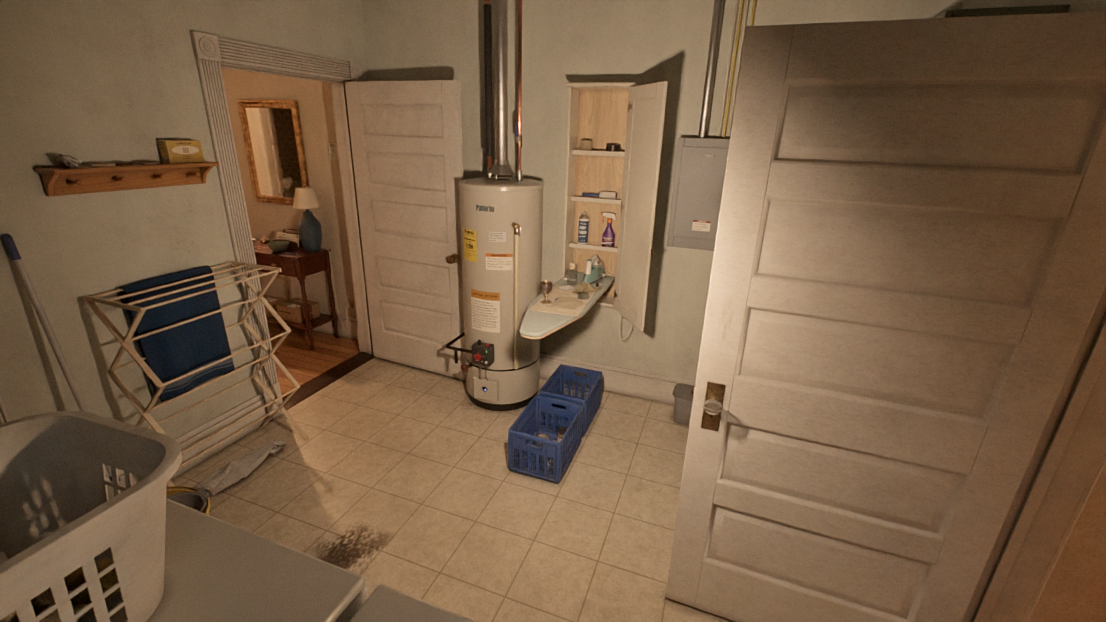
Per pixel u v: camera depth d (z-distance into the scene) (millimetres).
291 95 3652
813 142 1274
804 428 1507
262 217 4138
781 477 1587
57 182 1890
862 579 1591
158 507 750
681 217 2827
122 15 2024
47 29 1816
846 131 1241
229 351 2587
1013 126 1121
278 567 880
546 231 3263
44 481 851
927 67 1142
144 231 2212
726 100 2656
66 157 1835
